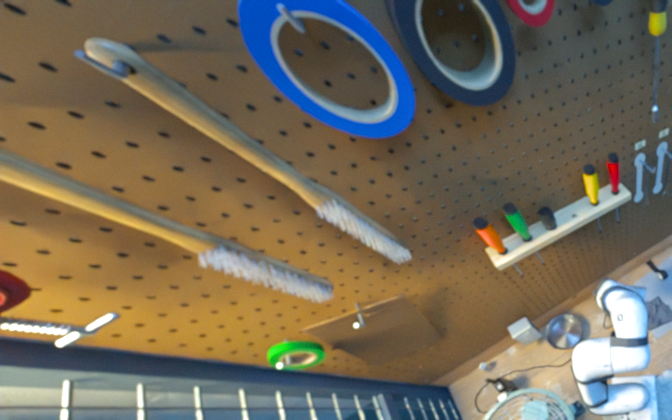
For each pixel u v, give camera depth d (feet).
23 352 0.957
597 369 1.640
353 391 2.067
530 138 1.448
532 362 3.178
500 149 1.398
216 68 0.761
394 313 1.715
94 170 0.768
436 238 1.577
